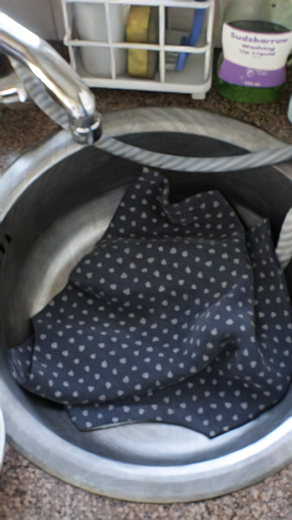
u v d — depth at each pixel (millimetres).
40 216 771
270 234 760
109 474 565
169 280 775
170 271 777
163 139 749
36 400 727
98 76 744
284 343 754
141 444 728
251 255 797
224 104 745
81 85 498
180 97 752
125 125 734
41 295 807
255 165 695
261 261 776
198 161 705
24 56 497
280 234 789
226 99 748
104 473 566
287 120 732
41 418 704
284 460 564
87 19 653
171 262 780
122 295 775
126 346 763
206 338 720
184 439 729
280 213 761
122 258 789
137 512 553
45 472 571
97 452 702
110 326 791
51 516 553
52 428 702
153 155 715
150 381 737
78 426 729
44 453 575
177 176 814
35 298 801
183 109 739
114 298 778
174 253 781
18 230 739
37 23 776
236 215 813
